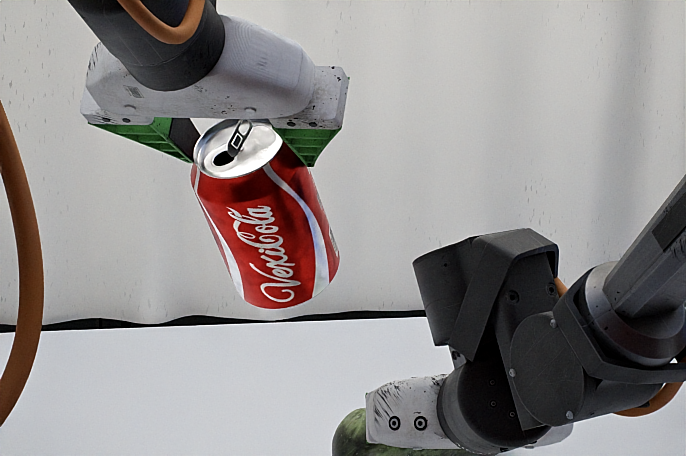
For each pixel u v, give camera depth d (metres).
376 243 1.453
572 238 1.473
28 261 0.504
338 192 1.431
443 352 1.365
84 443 1.162
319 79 0.861
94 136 1.391
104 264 1.420
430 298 0.874
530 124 1.450
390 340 1.391
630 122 1.467
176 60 0.795
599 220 1.472
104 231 1.413
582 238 1.472
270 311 1.434
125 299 1.422
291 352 1.357
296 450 1.158
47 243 1.395
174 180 1.401
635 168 1.486
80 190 1.399
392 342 1.386
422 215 1.451
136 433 1.182
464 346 0.856
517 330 0.813
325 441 1.175
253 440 1.174
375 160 1.433
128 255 1.411
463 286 0.860
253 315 1.436
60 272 1.408
